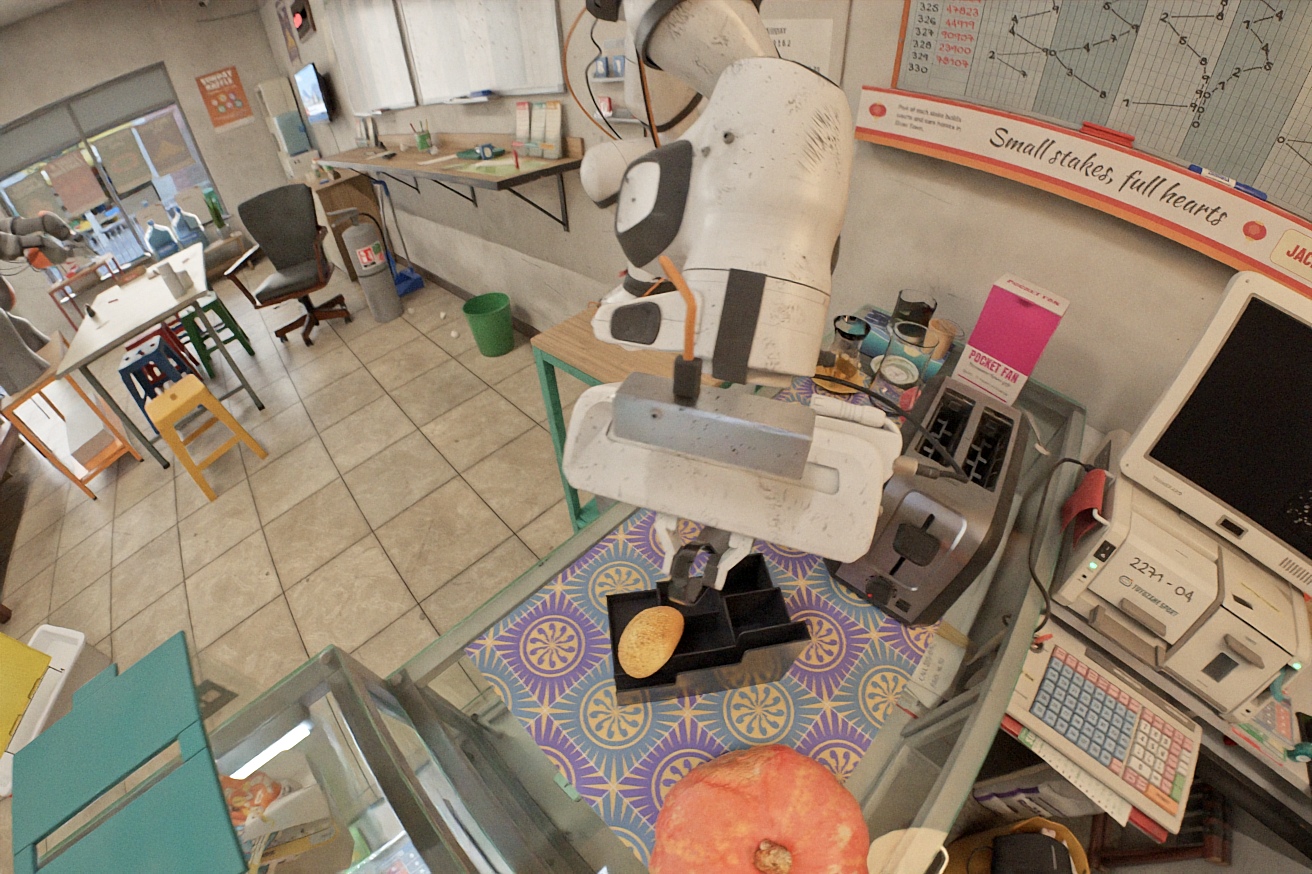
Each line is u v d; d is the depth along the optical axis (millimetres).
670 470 280
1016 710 455
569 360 912
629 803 380
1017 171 590
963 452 418
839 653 464
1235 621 322
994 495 378
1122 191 480
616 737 424
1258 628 302
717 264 222
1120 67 409
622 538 591
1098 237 575
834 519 251
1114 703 420
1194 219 416
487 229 2160
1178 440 396
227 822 149
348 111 2650
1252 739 307
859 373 805
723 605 432
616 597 516
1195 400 369
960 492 384
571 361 908
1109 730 402
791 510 259
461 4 1318
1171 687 394
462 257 2552
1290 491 299
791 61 189
